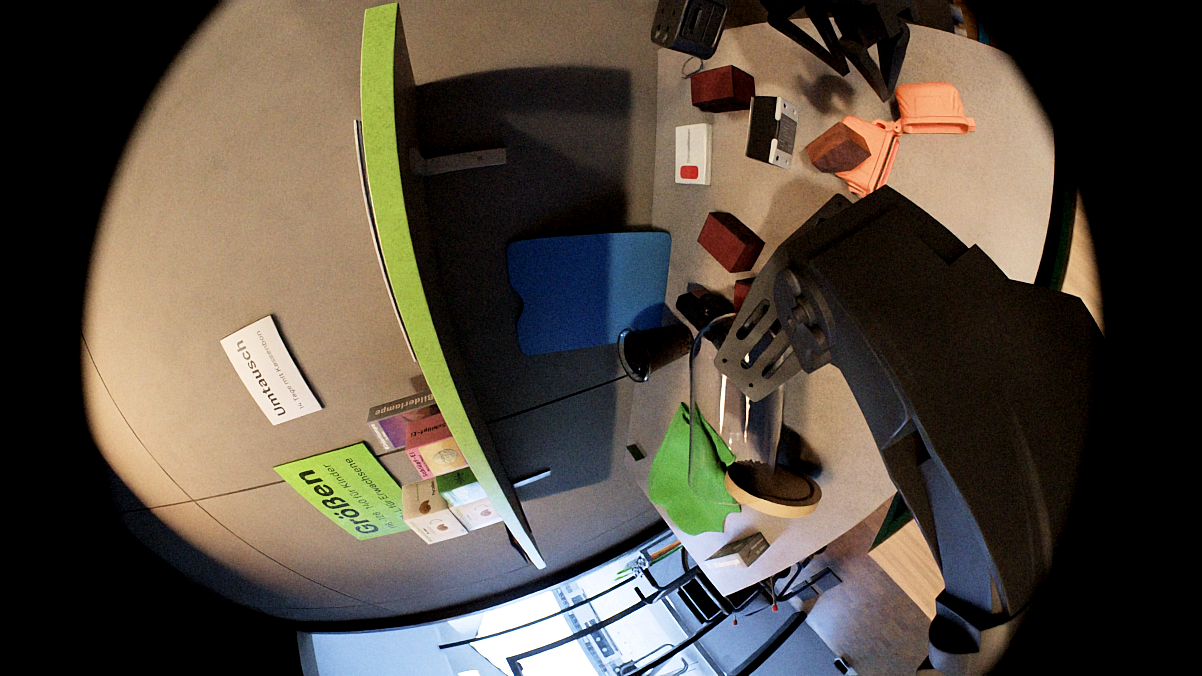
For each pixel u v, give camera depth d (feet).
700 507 2.014
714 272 1.430
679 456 2.091
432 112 0.886
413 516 1.439
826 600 3.176
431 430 1.148
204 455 0.717
